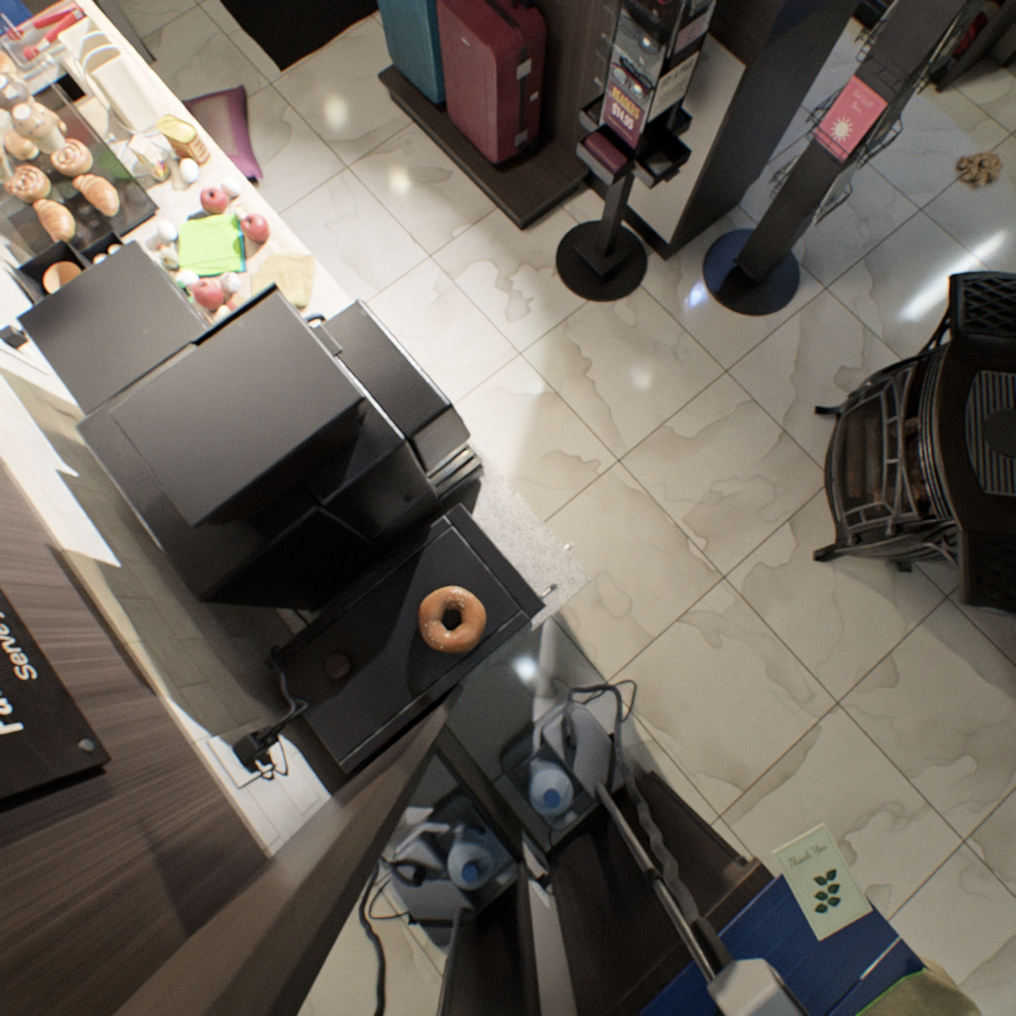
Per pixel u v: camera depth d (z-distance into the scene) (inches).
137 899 17.69
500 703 80.61
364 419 31.44
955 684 80.49
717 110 67.97
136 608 29.16
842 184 72.17
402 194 97.69
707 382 90.14
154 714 24.76
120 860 18.14
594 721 71.30
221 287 53.47
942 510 62.17
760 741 79.20
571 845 72.57
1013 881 75.36
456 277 94.31
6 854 15.30
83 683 22.34
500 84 76.50
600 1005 43.55
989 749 78.70
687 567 84.24
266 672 37.55
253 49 104.28
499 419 89.18
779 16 60.77
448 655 33.82
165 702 25.85
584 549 84.93
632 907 51.41
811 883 43.56
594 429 88.71
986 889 75.19
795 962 42.57
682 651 81.81
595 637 82.33
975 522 59.78
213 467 25.63
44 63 48.02
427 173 98.51
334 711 33.23
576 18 73.78
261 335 26.93
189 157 56.70
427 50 84.29
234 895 20.11
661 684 80.91
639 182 86.82
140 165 57.68
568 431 88.68
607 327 92.22
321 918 9.90
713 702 80.33
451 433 35.23
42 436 33.61
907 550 69.27
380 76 97.06
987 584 58.78
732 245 94.17
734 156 78.24
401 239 95.88
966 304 65.22
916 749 78.78
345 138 100.16
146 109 56.98
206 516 25.21
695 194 79.75
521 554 49.25
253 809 25.65
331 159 99.29
